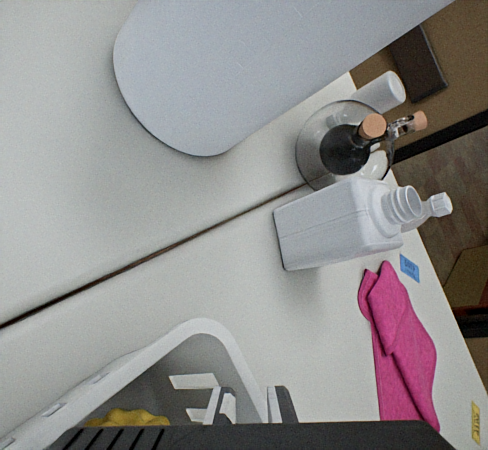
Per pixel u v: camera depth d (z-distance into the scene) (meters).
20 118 0.221
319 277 0.369
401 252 0.500
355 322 0.389
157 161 0.278
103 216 0.239
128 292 0.237
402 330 0.426
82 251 0.225
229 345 0.180
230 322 0.283
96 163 0.246
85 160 0.241
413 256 0.521
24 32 0.237
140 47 0.234
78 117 0.246
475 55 1.473
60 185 0.226
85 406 0.132
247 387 0.180
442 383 0.480
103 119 0.258
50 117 0.233
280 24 0.180
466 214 3.093
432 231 2.514
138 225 0.254
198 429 0.090
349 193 0.283
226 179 0.320
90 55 0.264
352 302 0.395
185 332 0.166
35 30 0.242
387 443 0.082
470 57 1.485
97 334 0.218
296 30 0.181
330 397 0.334
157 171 0.276
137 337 0.233
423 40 1.549
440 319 0.526
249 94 0.222
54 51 0.247
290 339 0.320
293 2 0.170
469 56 1.486
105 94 0.264
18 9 0.238
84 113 0.249
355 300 0.400
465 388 0.521
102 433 0.090
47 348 0.199
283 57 0.195
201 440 0.086
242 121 0.250
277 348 0.308
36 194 0.216
